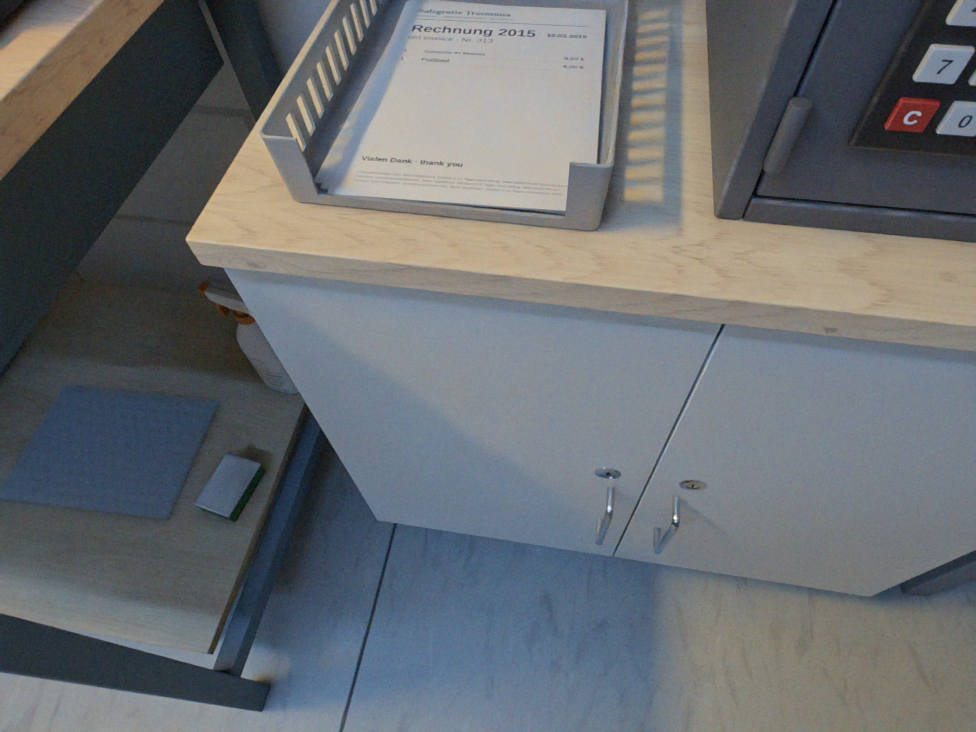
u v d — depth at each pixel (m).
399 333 0.555
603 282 0.434
